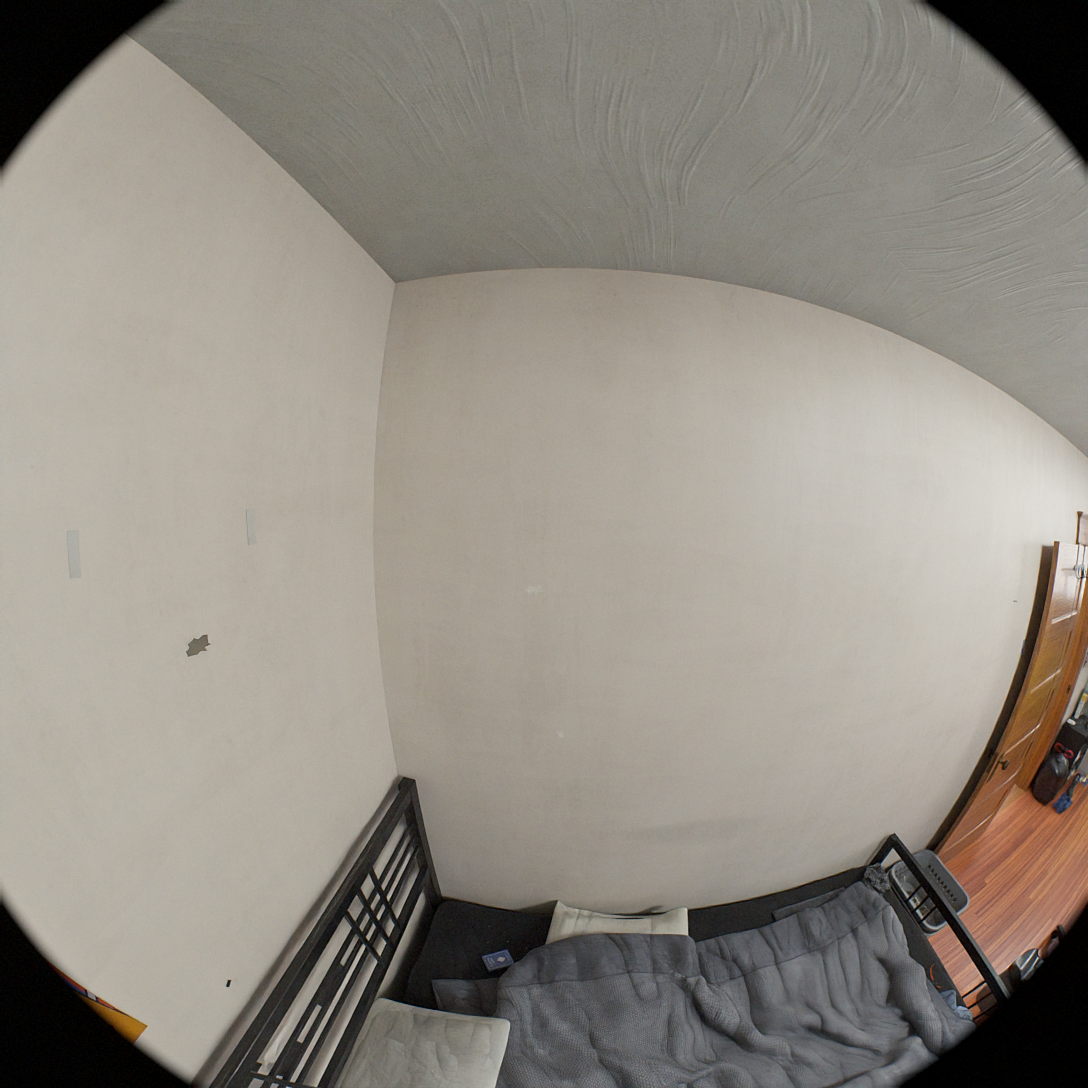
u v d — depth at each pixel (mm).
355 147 308
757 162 311
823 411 709
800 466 731
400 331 784
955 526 682
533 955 644
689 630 795
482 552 819
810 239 450
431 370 788
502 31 140
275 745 465
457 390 787
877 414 689
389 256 648
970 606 692
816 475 728
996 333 374
